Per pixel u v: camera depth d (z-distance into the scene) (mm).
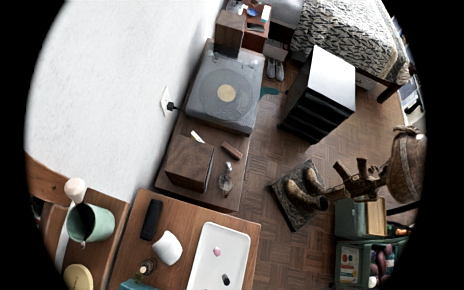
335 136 1867
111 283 508
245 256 579
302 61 2172
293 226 1406
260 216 1480
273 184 1512
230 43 1002
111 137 426
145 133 621
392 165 666
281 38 1915
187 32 801
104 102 370
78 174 333
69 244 317
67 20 223
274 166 1656
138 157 607
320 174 1685
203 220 618
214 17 1303
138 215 596
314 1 1635
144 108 570
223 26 925
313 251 1423
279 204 1488
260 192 1553
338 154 1791
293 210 1453
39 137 225
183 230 599
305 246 1432
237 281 556
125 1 346
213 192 814
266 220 1474
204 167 635
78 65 275
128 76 438
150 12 456
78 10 238
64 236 310
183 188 804
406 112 2131
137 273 507
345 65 1401
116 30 347
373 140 1924
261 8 1536
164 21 552
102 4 286
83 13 251
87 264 311
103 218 302
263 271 1331
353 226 1261
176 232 593
